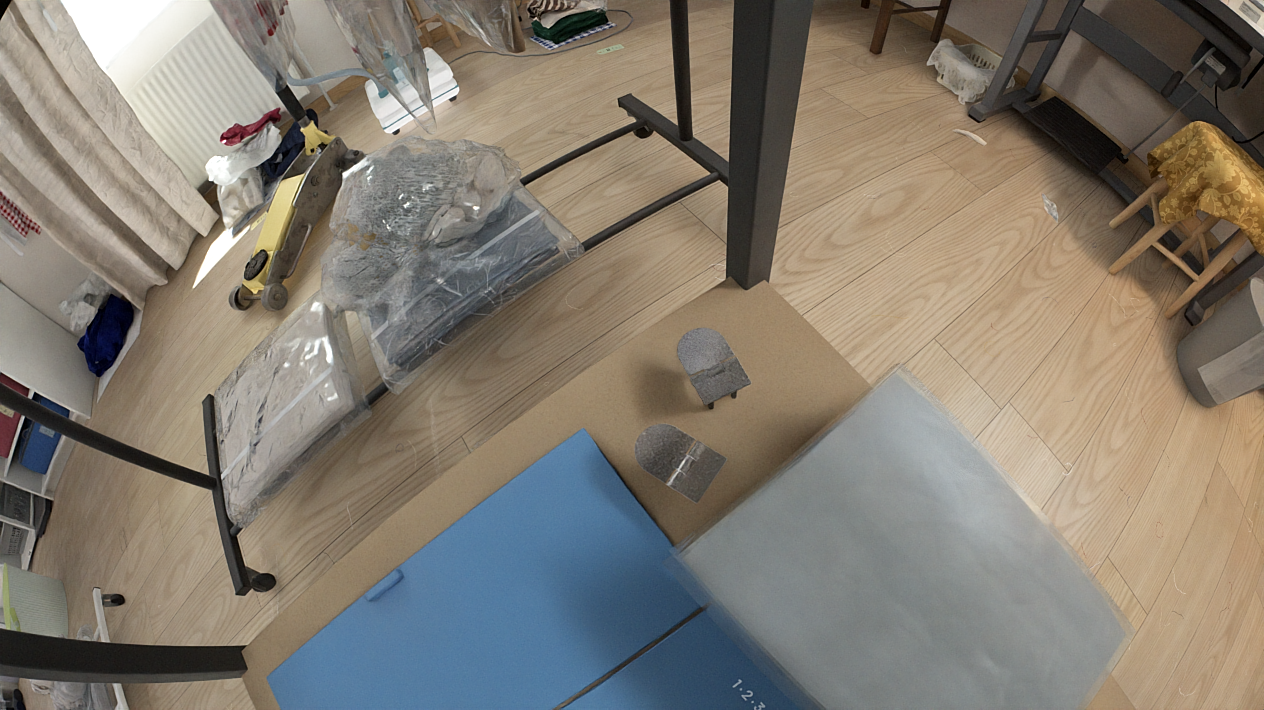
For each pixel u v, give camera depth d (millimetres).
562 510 435
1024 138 1115
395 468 699
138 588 496
